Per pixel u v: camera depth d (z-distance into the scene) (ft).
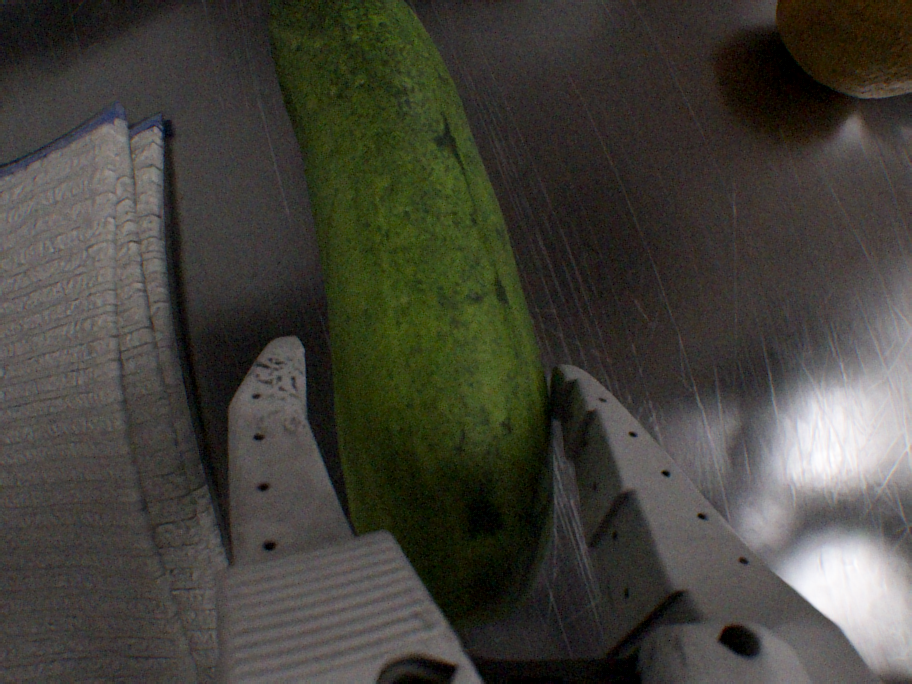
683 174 0.412
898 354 0.390
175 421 0.409
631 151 0.416
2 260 0.402
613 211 0.416
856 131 0.398
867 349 0.394
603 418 0.275
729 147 0.409
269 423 0.233
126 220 0.401
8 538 0.401
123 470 0.380
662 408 0.409
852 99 0.399
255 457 0.211
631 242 0.414
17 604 0.393
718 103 0.410
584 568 0.410
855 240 0.397
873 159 0.396
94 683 0.382
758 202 0.406
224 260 0.440
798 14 0.330
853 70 0.331
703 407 0.406
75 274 0.389
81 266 0.389
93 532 0.386
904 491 0.386
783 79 0.405
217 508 0.436
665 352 0.410
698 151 0.411
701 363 0.408
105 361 0.384
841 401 0.395
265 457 0.213
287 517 0.185
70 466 0.389
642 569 0.197
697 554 0.189
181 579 0.391
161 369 0.410
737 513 0.401
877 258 0.394
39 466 0.396
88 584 0.386
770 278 0.404
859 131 0.398
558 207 0.420
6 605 0.394
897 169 0.394
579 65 0.421
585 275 0.417
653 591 0.182
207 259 0.442
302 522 0.183
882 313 0.393
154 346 0.407
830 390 0.396
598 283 0.416
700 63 0.412
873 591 0.386
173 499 0.393
